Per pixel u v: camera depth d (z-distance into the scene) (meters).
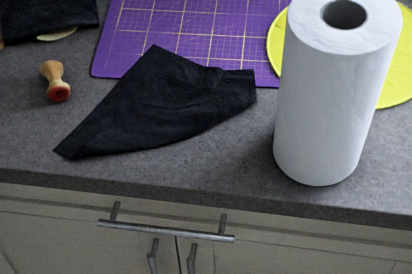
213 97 0.808
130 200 0.876
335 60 0.561
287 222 0.856
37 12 0.921
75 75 0.864
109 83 0.853
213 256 0.969
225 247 0.936
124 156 0.777
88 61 0.880
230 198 0.746
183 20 0.921
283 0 0.939
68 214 0.927
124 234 0.954
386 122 0.795
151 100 0.829
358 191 0.734
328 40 0.565
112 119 0.813
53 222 0.957
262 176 0.752
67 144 0.790
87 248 1.038
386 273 0.919
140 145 0.777
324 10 0.598
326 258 0.911
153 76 0.852
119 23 0.921
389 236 0.842
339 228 0.847
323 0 0.598
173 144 0.786
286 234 0.870
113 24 0.920
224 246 0.933
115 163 0.771
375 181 0.742
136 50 0.886
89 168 0.768
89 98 0.838
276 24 0.904
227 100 0.801
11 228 0.999
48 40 0.901
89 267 1.106
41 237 1.029
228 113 0.797
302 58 0.581
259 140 0.785
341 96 0.601
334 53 0.556
